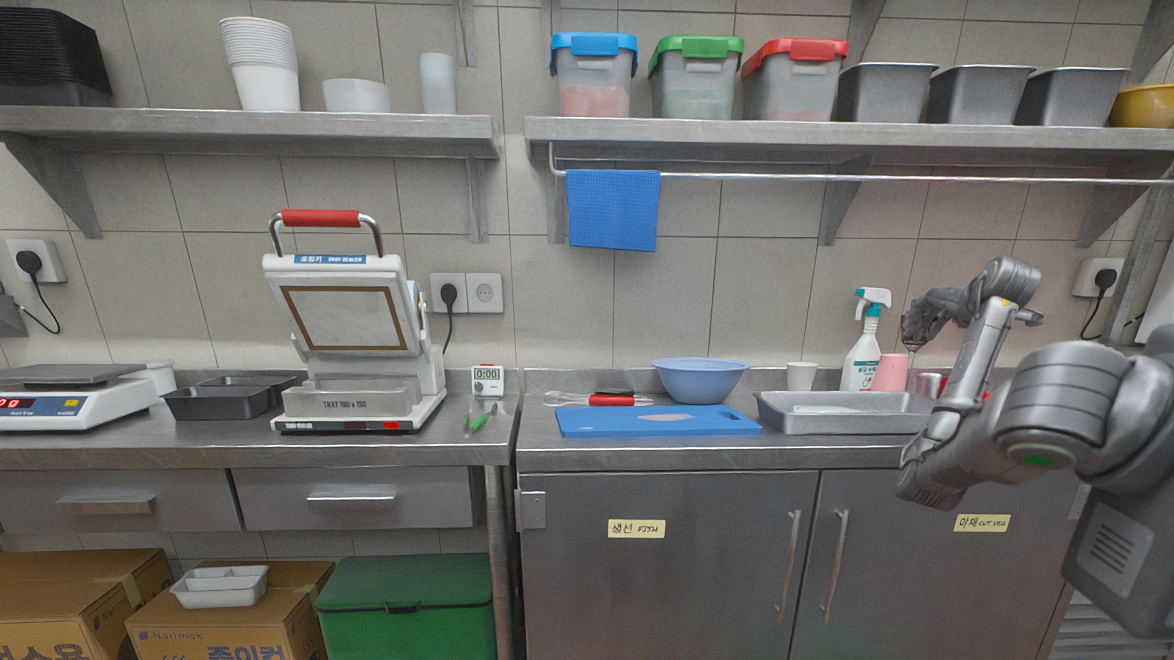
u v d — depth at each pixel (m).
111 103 1.428
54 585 1.578
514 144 1.506
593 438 1.292
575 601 1.375
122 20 1.365
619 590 1.368
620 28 1.419
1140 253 1.663
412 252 1.597
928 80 1.327
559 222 1.582
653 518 1.296
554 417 1.471
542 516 1.276
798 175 1.358
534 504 1.263
